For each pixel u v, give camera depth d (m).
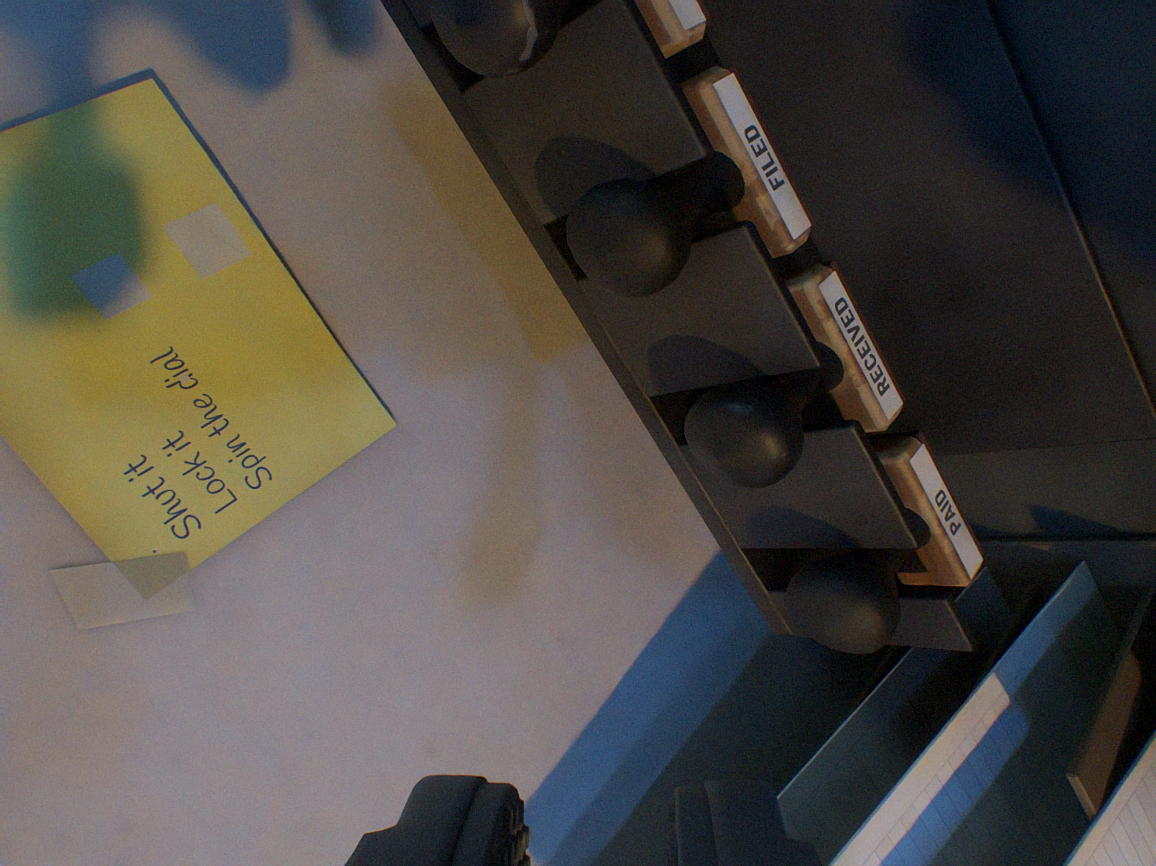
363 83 0.343
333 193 0.330
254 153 0.313
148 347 0.281
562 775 0.363
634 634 0.395
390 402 0.335
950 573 0.300
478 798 0.099
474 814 0.095
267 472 0.300
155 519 0.278
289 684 0.300
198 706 0.282
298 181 0.322
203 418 0.290
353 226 0.334
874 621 0.263
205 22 0.308
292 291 0.311
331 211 0.329
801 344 0.247
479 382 0.360
